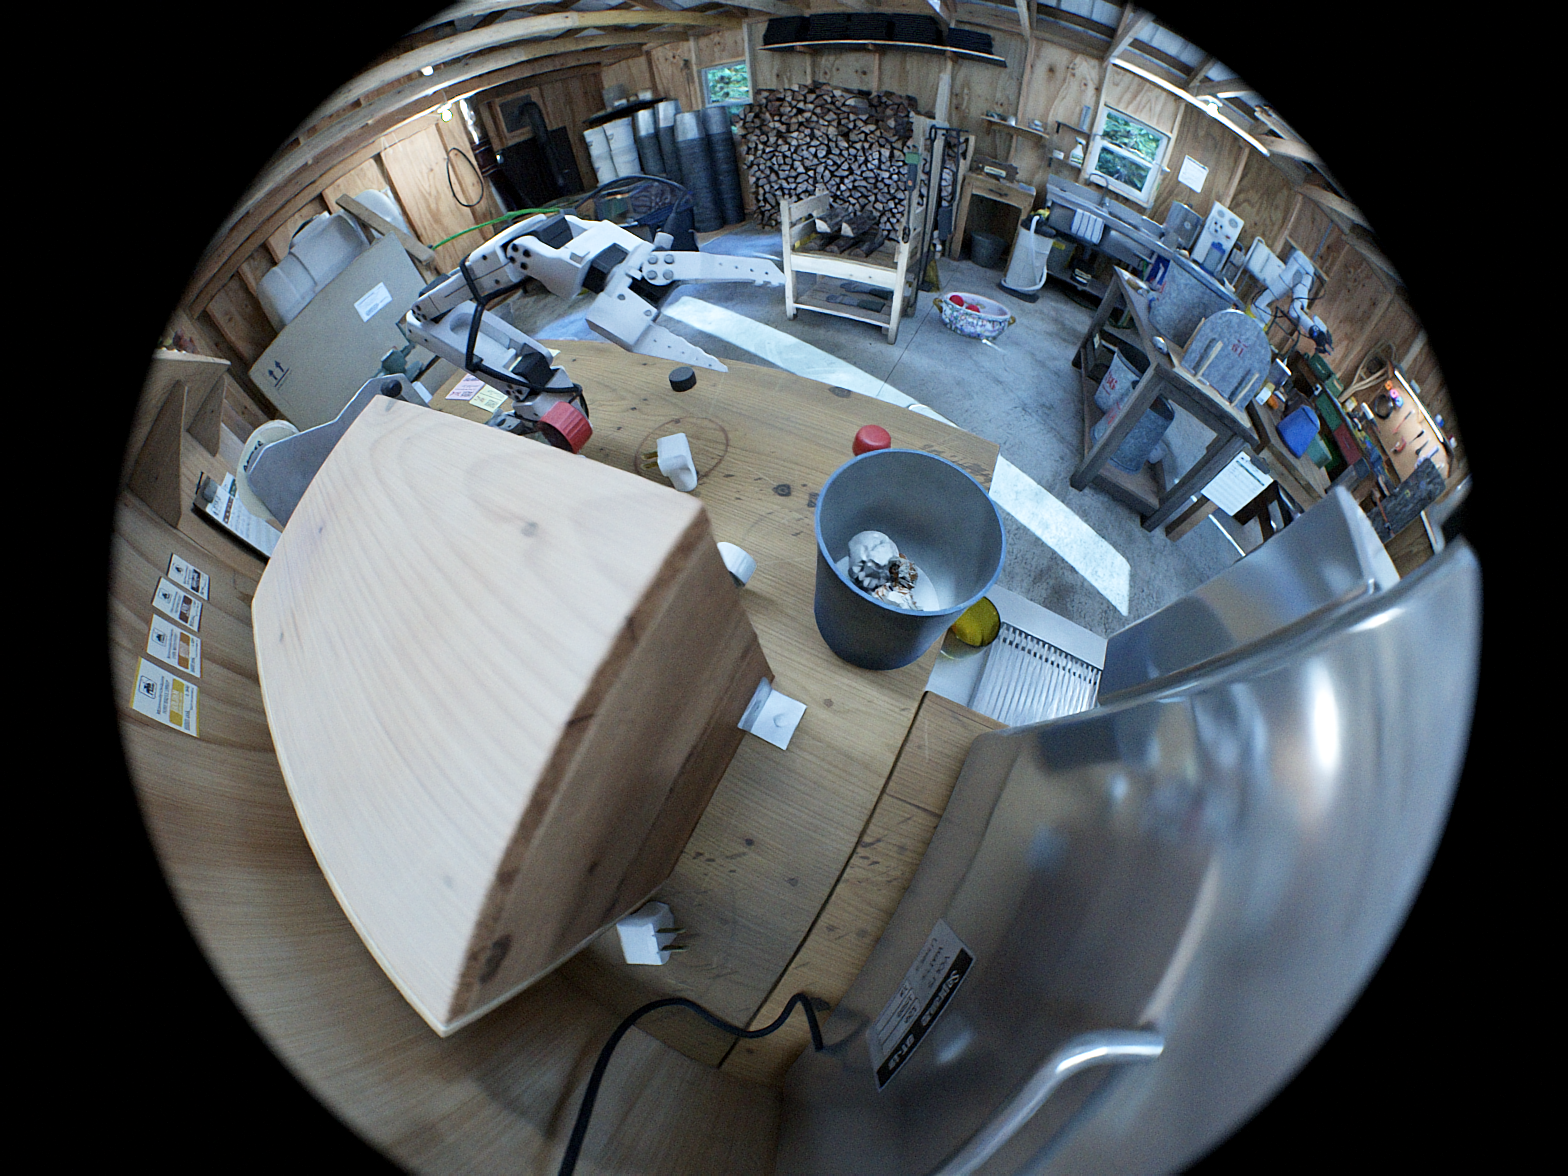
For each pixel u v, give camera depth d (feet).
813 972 0.665
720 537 1.091
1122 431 3.530
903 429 1.230
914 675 0.926
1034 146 4.614
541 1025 0.437
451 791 0.214
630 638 0.279
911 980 0.405
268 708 0.231
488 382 0.788
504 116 3.551
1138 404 3.114
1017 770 0.508
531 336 7.170
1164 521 4.490
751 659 0.648
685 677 0.411
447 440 0.367
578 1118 0.188
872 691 0.916
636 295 0.595
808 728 0.890
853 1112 0.237
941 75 1.926
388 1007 0.198
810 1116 0.283
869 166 6.029
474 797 0.214
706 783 0.718
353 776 0.210
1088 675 1.640
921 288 5.129
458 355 0.686
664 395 1.351
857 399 1.293
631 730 0.336
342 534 0.330
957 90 3.944
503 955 0.212
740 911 0.730
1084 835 0.293
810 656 0.954
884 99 4.536
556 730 0.235
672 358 0.721
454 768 0.221
